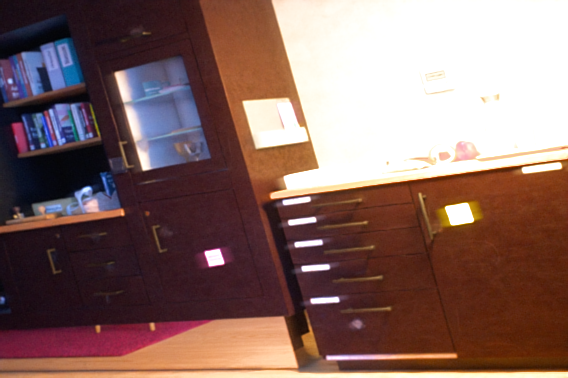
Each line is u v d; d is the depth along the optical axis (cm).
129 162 371.3
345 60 466.0
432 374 315.1
